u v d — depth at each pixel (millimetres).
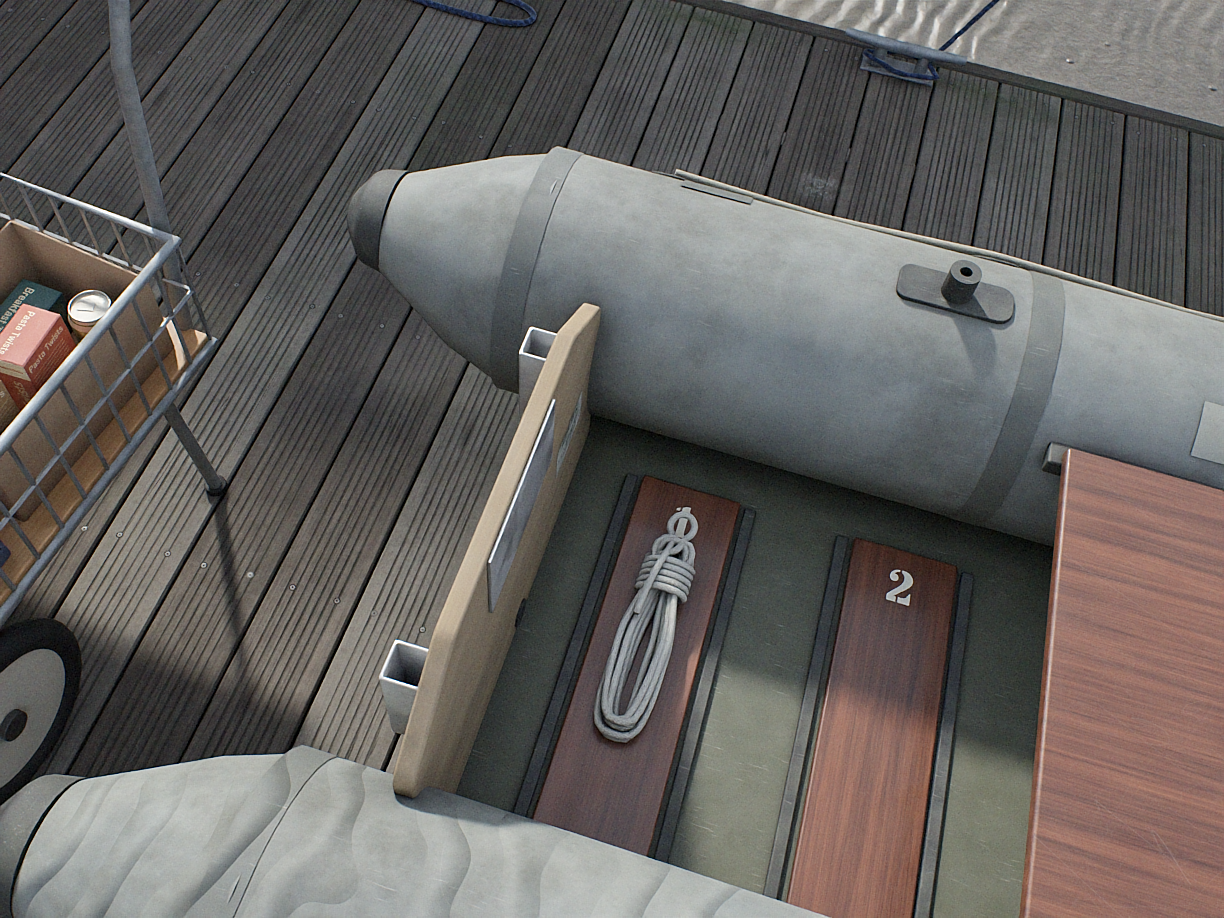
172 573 1915
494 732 1498
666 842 1432
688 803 1469
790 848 1449
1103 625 1321
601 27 2729
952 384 1483
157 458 2028
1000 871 1453
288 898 1064
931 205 2496
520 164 1619
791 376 1512
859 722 1530
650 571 1570
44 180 2349
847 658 1577
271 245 2303
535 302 1544
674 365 1539
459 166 1663
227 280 2248
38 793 1187
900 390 1493
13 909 1152
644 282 1520
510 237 1549
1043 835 1188
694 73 2668
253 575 1923
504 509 1235
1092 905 1154
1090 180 2573
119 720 1780
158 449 2038
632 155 2516
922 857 1450
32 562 1525
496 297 1562
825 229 1574
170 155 2412
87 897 1100
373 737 1793
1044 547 1707
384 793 1177
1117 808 1209
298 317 2213
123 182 2363
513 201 1566
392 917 1062
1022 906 1157
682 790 1468
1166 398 1461
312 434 2077
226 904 1056
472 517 2010
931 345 1487
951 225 2468
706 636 1591
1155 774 1231
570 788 1455
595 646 1558
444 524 1999
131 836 1121
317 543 1963
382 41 2646
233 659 1846
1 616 1491
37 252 1664
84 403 1567
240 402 2102
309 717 1803
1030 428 1477
